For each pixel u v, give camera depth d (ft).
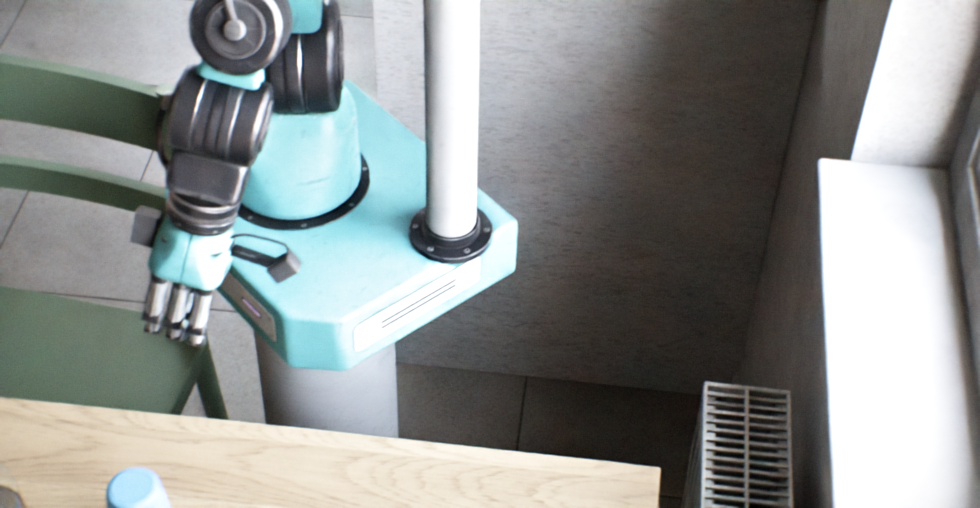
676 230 7.740
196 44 3.934
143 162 9.910
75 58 10.639
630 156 7.424
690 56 6.952
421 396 8.589
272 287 5.087
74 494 5.153
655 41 6.916
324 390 5.946
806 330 6.028
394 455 5.283
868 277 4.954
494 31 6.986
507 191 7.691
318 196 5.237
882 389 4.628
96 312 7.005
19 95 6.359
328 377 5.894
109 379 6.731
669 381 8.583
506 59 7.093
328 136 5.139
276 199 5.218
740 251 7.791
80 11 11.011
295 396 6.002
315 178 5.185
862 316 4.834
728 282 7.962
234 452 5.282
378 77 7.265
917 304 4.875
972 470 4.425
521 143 7.450
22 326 6.939
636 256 7.908
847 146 5.473
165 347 6.864
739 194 7.514
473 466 5.256
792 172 7.000
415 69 7.202
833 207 5.182
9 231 9.451
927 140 5.257
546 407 8.550
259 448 5.295
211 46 3.935
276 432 5.345
